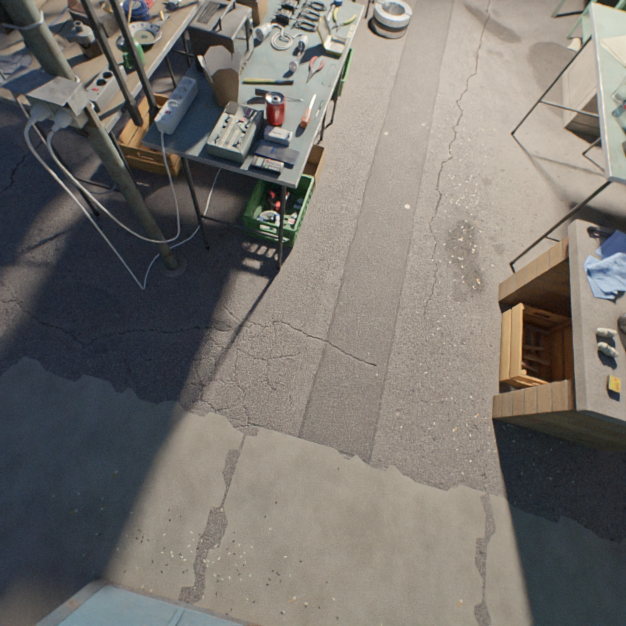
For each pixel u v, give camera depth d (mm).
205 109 1210
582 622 1365
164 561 1299
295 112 1250
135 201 1262
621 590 1421
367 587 1333
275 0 1505
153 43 1314
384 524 1421
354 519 1417
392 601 1325
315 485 1451
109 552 1293
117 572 1273
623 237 1377
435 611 1327
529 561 1425
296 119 1237
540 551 1444
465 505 1481
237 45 1195
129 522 1334
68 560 1273
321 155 2059
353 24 1497
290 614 1277
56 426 1435
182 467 1425
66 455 1399
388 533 1410
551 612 1367
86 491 1359
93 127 924
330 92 1312
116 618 1063
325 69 1362
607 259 1308
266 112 1175
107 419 1465
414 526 1430
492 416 1635
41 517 1313
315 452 1501
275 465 1465
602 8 1767
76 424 1446
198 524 1355
